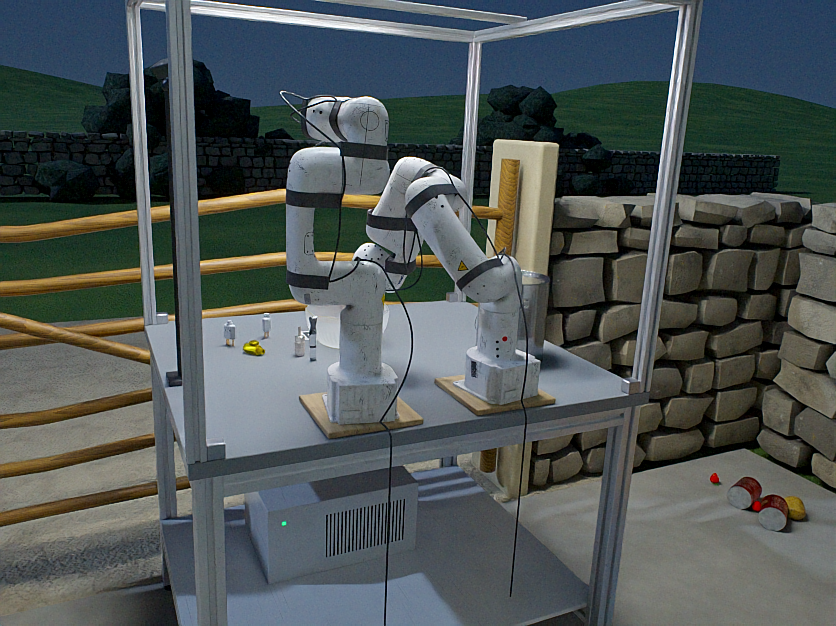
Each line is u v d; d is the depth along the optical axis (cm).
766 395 302.7
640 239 260.5
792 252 301.5
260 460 115.6
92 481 259.5
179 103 96.8
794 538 241.8
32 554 215.4
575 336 258.6
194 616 157.5
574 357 171.9
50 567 209.6
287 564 170.2
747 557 229.6
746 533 243.6
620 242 262.9
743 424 310.8
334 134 128.7
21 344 182.9
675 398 288.8
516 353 143.5
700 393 301.9
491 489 266.5
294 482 120.5
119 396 198.0
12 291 178.8
